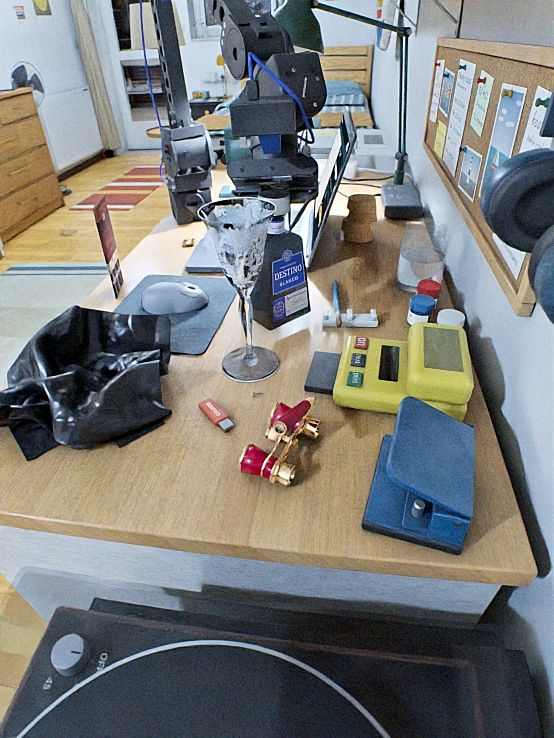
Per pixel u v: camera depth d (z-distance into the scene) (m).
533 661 0.385
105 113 4.509
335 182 0.683
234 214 0.480
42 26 3.661
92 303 0.710
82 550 0.447
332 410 0.499
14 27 3.343
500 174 0.310
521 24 0.495
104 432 0.452
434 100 0.954
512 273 0.476
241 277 0.470
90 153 4.432
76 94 4.101
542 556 0.390
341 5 3.815
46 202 3.289
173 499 0.411
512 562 0.351
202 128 0.869
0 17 3.187
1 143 2.742
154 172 4.219
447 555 0.359
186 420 0.493
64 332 0.531
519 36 0.502
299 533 0.380
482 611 0.415
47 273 2.513
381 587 0.409
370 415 0.490
